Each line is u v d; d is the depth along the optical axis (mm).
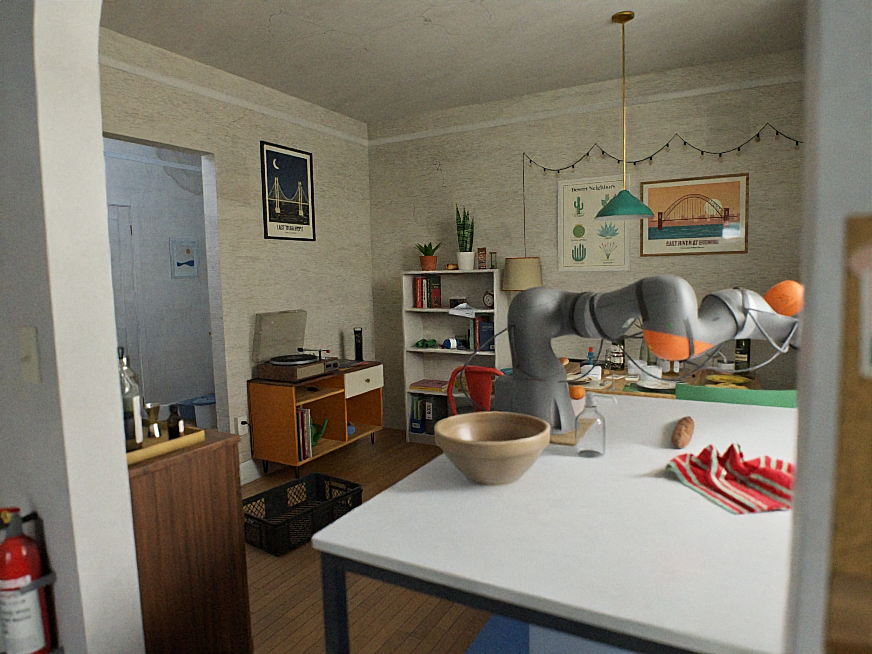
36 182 1025
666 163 3600
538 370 1690
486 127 4176
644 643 795
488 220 4239
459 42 3060
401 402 4780
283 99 3828
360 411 4348
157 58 2987
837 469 450
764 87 3293
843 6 429
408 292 4389
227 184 3432
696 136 3499
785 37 3032
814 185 470
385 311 4772
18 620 1081
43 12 995
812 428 467
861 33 425
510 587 884
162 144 3065
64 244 1052
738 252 3429
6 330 1135
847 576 452
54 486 1097
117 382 1152
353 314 4587
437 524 1117
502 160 4140
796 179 3260
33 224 1044
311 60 3260
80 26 1055
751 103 3334
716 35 3007
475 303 4340
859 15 424
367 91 3852
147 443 1464
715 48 3189
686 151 3536
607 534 1054
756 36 3020
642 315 1444
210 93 3281
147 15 2615
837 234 446
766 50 3220
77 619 1108
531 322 1659
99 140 1104
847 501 448
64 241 1052
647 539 1028
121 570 1164
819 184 449
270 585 2399
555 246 4008
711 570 913
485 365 4348
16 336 1116
